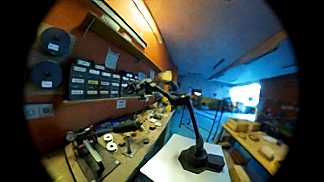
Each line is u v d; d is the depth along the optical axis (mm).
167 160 304
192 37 1557
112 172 170
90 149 169
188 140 516
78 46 257
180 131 2129
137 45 939
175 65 4295
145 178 201
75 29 183
